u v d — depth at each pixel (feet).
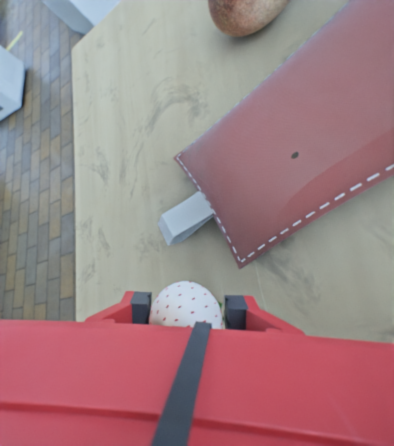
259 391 0.241
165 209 0.755
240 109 0.547
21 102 7.677
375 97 0.415
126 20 1.039
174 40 0.867
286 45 0.645
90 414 0.231
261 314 0.410
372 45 0.429
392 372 0.263
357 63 0.432
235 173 0.522
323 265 0.514
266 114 0.497
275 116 0.486
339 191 0.464
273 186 0.482
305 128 0.454
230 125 0.550
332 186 0.462
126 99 0.952
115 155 0.929
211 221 0.664
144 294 0.485
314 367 0.267
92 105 1.069
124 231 0.832
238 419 0.216
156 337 0.313
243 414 0.220
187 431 0.165
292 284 0.537
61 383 0.255
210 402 0.230
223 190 0.549
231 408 0.225
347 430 0.210
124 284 0.790
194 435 0.213
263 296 0.562
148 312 0.461
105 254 0.862
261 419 0.216
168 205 0.751
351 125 0.428
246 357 0.280
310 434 0.207
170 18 0.897
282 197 0.481
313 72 0.466
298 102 0.467
